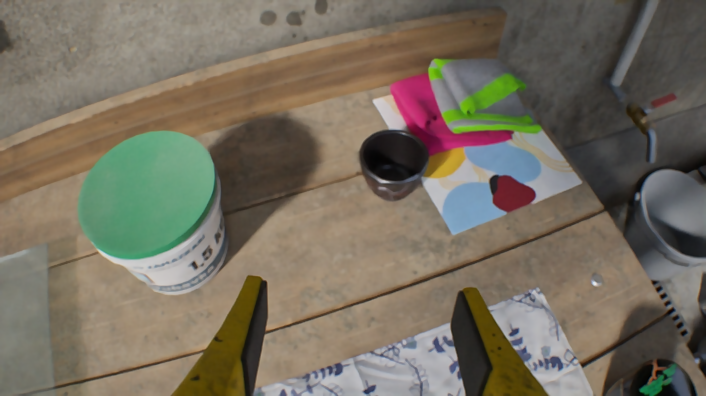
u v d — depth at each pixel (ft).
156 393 1.361
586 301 1.525
